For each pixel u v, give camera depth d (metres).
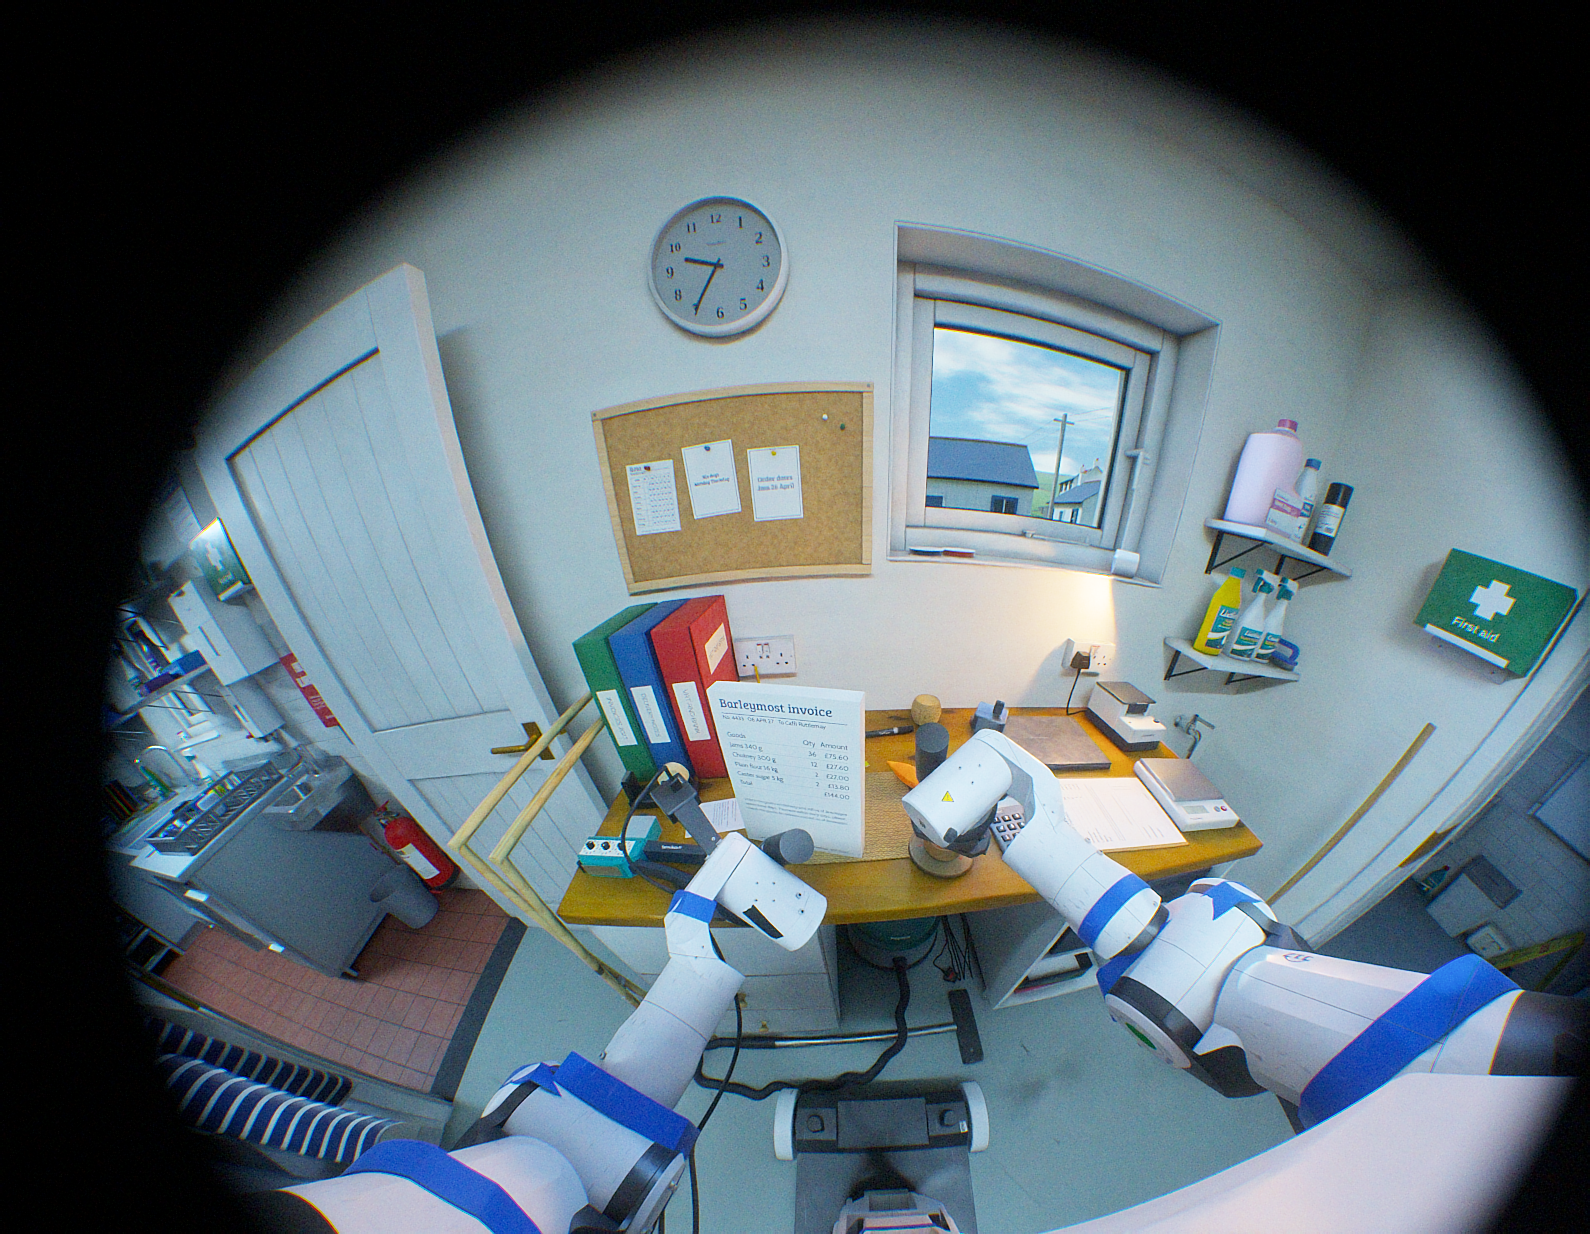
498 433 0.469
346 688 0.563
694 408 0.527
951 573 0.814
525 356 0.391
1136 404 0.658
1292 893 0.879
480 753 0.753
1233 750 1.131
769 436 0.584
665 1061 0.217
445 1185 0.068
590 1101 0.177
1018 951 0.944
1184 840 0.643
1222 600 0.744
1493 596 0.266
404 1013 0.899
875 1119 0.793
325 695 0.581
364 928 1.035
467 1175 0.079
